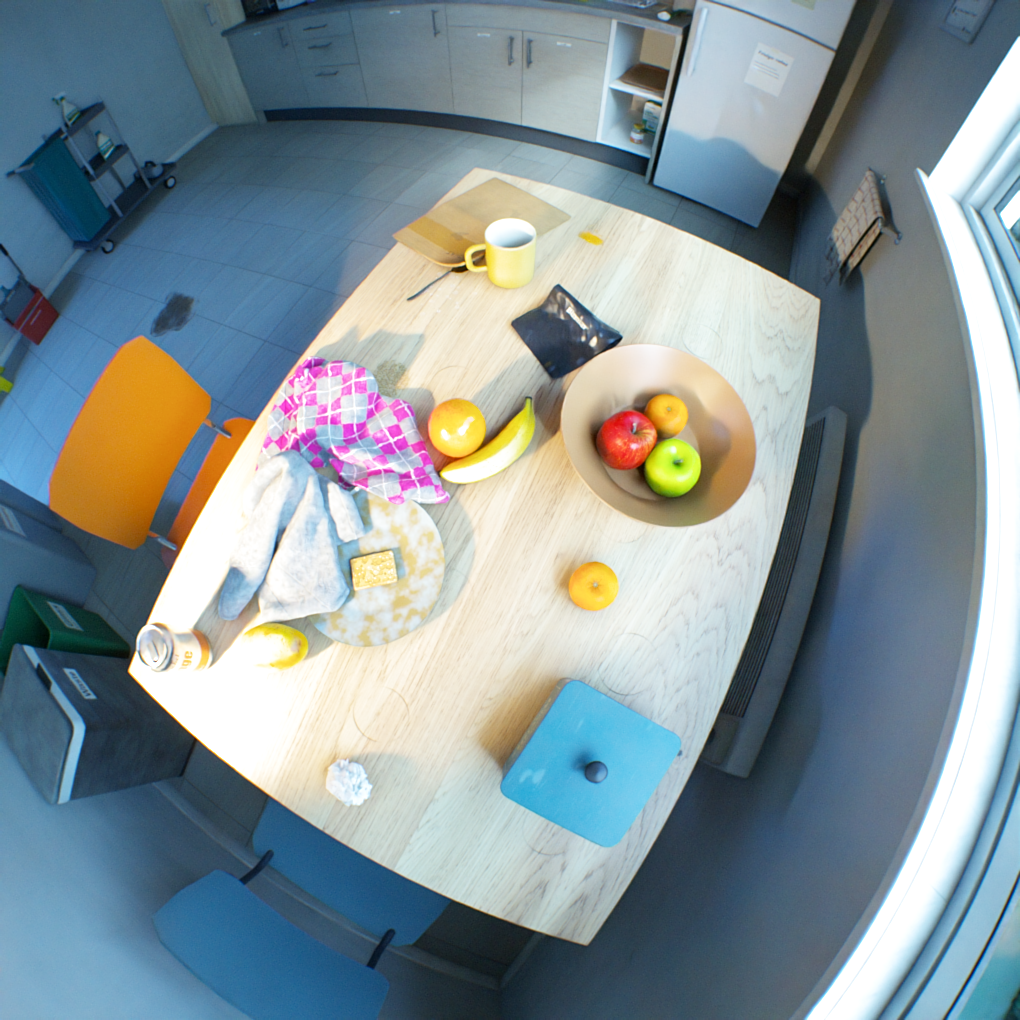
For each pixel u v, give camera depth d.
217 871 0.575
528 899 0.471
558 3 1.115
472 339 0.716
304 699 0.551
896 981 0.180
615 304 0.742
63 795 0.589
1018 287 0.424
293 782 0.515
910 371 0.630
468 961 0.968
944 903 0.207
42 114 1.001
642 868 0.781
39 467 1.462
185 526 0.927
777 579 0.779
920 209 0.631
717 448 0.630
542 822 0.507
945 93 0.447
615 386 0.652
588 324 0.678
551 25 1.259
